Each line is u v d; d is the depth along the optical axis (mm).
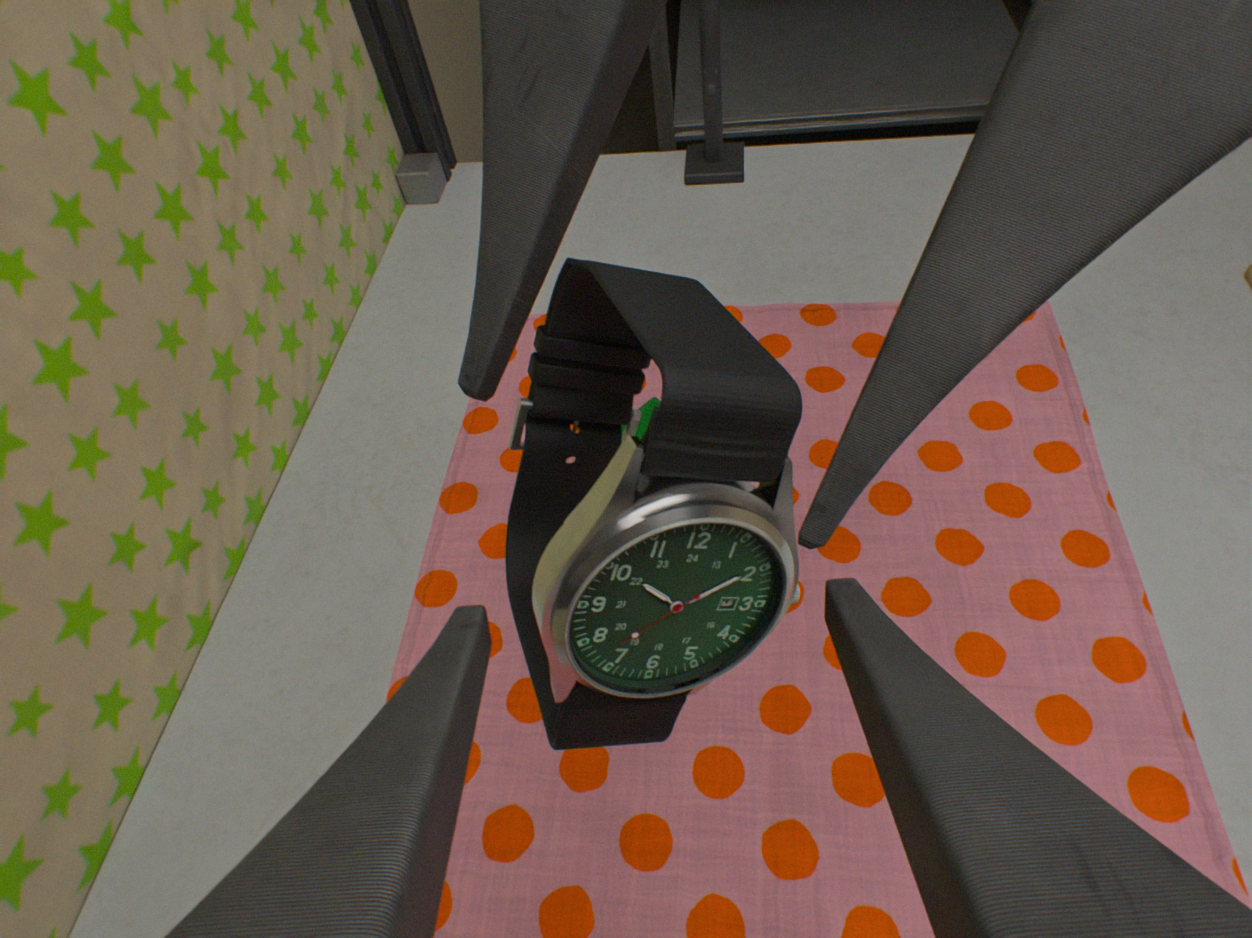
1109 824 66
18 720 398
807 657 478
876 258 711
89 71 443
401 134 830
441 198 850
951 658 469
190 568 521
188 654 518
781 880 405
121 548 464
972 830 66
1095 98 105
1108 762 424
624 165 853
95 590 445
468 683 93
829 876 403
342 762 79
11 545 395
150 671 486
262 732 488
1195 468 536
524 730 469
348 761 79
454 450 617
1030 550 509
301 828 72
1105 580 491
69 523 428
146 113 484
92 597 443
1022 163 107
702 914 398
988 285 108
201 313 532
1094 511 522
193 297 525
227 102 560
